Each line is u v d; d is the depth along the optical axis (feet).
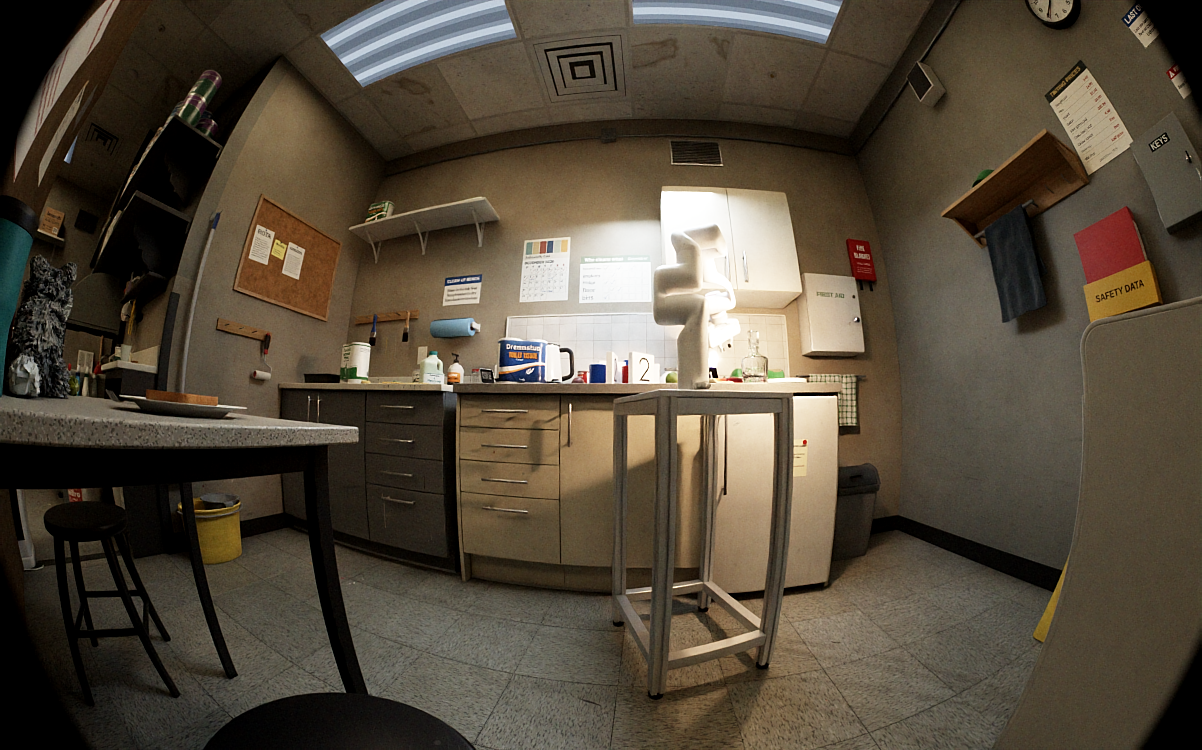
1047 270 2.289
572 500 4.581
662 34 4.789
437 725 0.724
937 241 4.589
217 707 0.796
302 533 4.978
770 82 5.651
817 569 4.062
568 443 4.523
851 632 2.874
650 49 5.185
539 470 4.658
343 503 4.892
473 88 5.951
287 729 0.440
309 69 3.972
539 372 5.006
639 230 6.916
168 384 2.690
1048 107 1.341
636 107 6.888
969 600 2.560
